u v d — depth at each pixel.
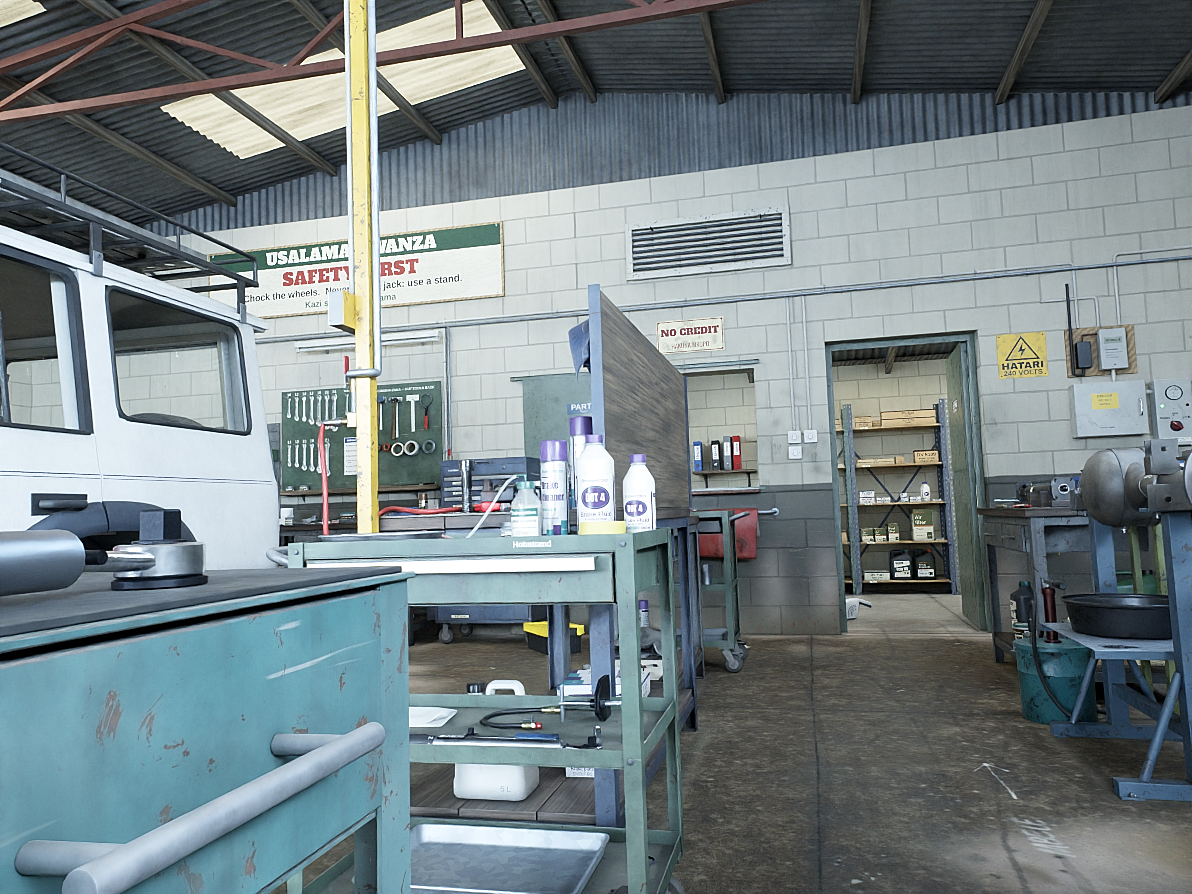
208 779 0.354
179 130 6.431
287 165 7.190
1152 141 5.782
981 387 5.919
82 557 0.361
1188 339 5.647
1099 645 2.799
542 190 6.889
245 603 0.378
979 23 5.346
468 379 6.817
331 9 5.415
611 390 2.299
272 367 7.243
